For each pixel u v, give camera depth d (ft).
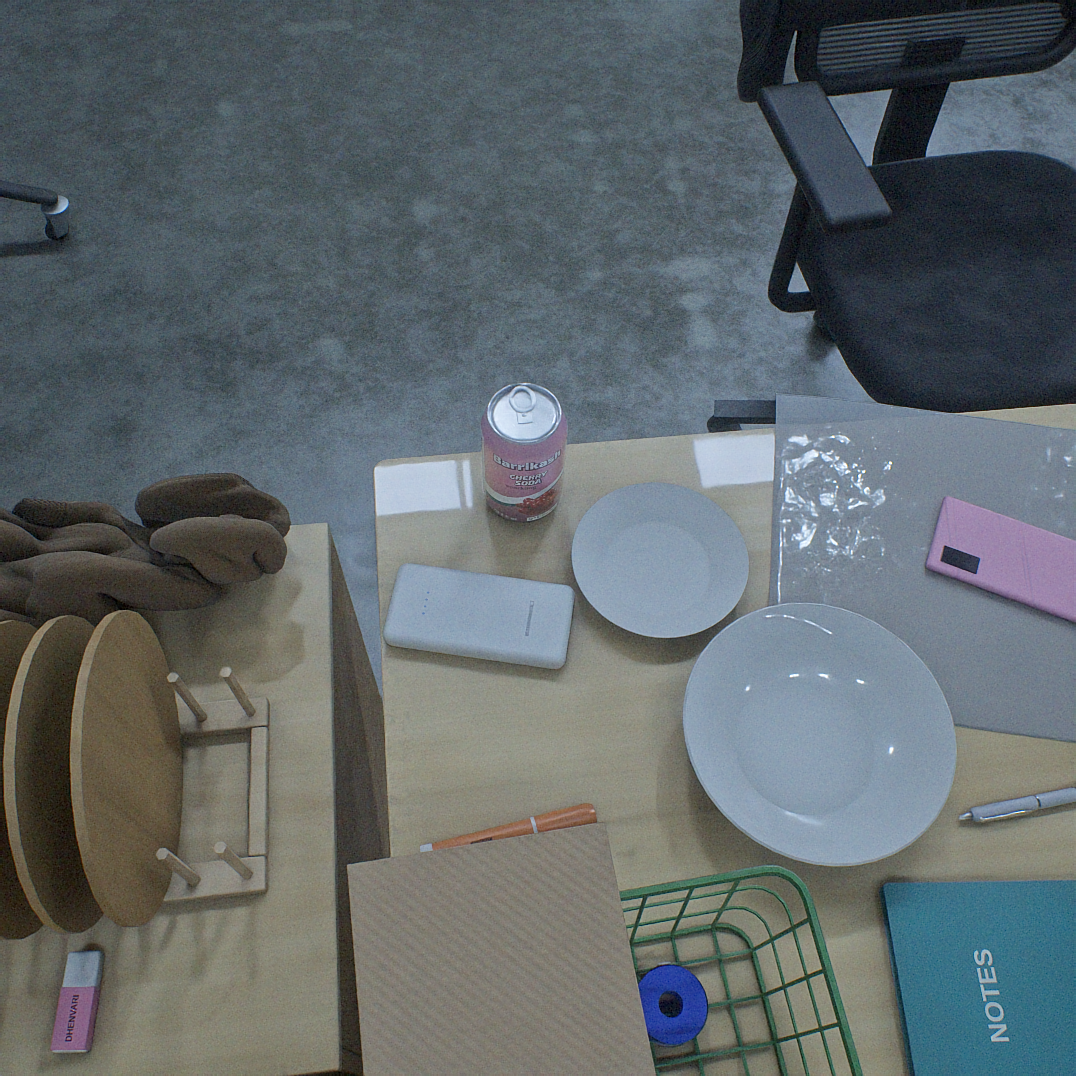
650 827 2.350
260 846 2.359
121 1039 2.183
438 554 2.694
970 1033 2.114
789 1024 2.149
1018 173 4.809
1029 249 4.569
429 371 6.046
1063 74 7.682
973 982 2.164
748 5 4.069
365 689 3.450
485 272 6.460
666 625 2.572
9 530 2.470
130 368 5.993
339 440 5.778
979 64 4.613
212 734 2.515
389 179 6.864
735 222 6.756
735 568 2.647
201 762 2.494
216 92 7.269
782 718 2.467
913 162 4.809
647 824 2.354
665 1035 2.070
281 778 2.481
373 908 1.856
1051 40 4.632
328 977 2.259
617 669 2.545
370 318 6.240
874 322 4.298
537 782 2.395
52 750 2.001
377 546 2.702
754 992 2.179
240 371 6.005
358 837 2.882
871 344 4.234
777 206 6.846
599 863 1.909
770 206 6.844
